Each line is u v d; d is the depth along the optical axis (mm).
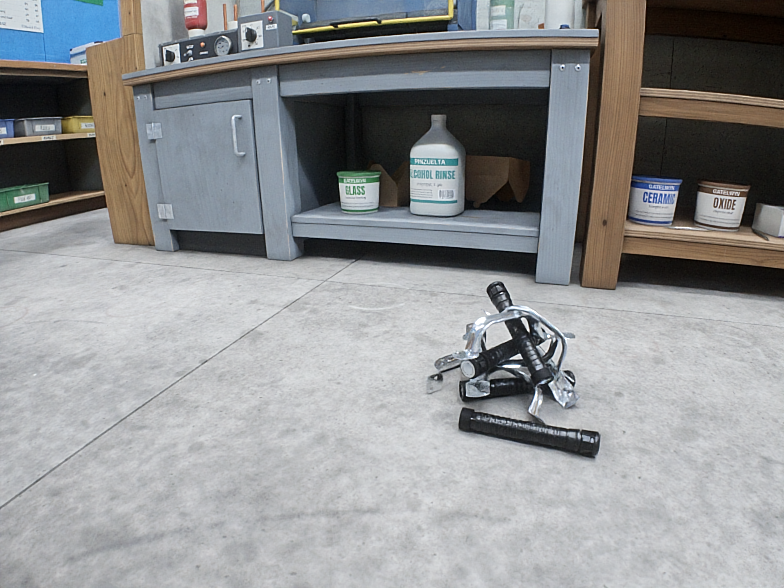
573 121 963
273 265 1284
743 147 1350
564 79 938
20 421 540
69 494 425
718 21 1202
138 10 1270
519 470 486
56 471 456
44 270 1273
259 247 1377
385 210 1374
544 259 1093
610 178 981
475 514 427
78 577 332
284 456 509
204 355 749
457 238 1166
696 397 610
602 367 706
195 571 354
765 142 1319
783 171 1329
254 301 1002
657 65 1353
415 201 1267
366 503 442
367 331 847
